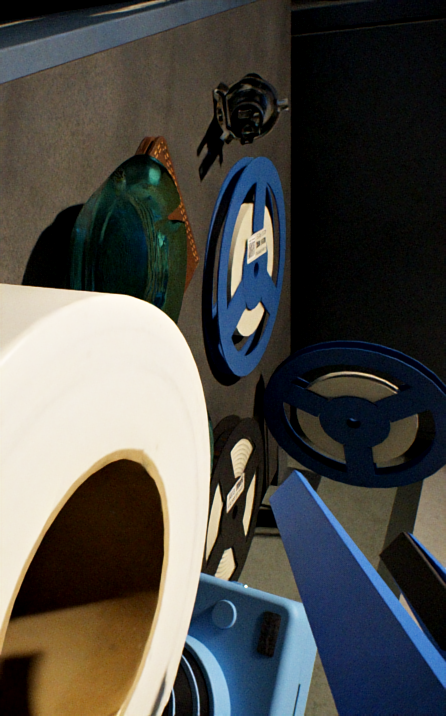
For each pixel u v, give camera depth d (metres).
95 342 0.134
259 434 0.605
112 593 0.194
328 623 0.126
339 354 0.578
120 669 0.183
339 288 0.731
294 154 0.677
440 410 0.568
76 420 0.131
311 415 0.642
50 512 0.127
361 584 0.123
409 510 0.710
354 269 0.711
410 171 0.634
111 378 0.142
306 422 0.651
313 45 0.616
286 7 0.545
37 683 0.185
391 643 0.111
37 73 0.272
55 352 0.121
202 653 0.385
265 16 0.503
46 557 0.206
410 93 0.599
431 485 0.737
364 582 0.123
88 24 0.347
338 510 0.725
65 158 0.298
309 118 0.651
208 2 0.458
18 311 0.125
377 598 0.118
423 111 0.602
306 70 0.630
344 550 0.132
